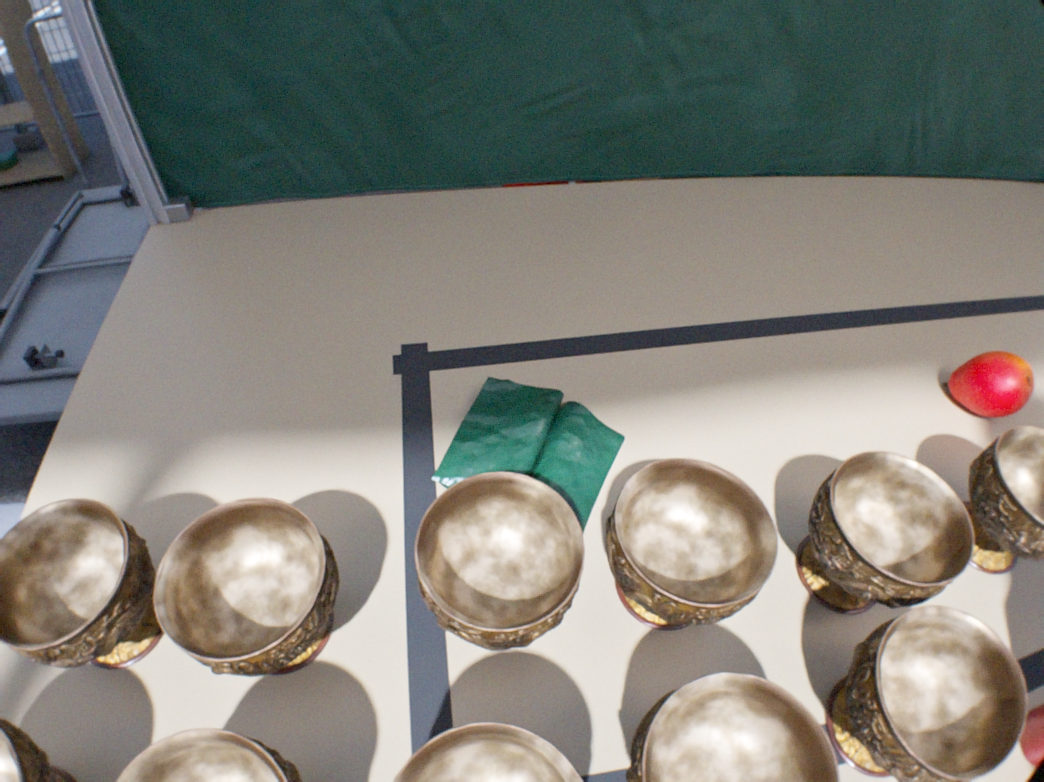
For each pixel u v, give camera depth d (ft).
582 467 1.622
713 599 1.253
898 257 2.448
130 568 1.132
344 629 1.357
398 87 2.343
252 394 1.847
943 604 1.394
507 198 2.676
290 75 2.220
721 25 2.303
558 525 1.282
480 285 2.241
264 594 1.267
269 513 1.245
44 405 4.492
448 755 1.003
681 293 2.229
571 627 1.372
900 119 2.721
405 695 1.260
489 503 1.350
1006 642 1.312
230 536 1.271
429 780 0.992
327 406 1.819
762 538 1.218
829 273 2.345
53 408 4.473
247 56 2.152
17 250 7.209
